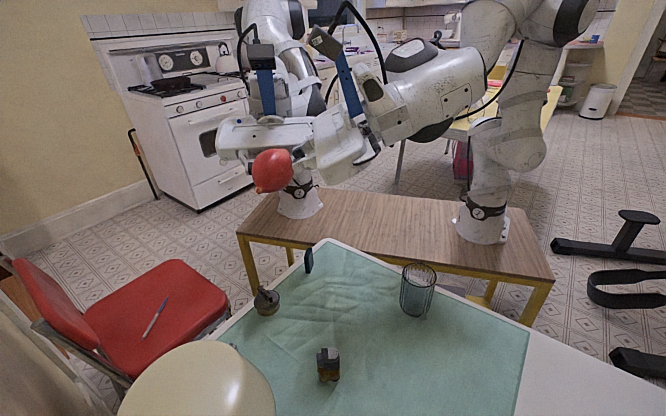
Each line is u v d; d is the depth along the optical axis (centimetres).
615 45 382.9
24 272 65.9
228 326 61.1
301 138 54.5
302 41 348.8
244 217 233.1
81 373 118.3
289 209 114.1
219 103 215.4
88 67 202.1
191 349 34.3
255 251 199.1
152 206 251.3
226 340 58.4
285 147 55.1
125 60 209.4
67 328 57.2
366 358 54.4
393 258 96.7
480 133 88.2
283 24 76.9
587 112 400.4
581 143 333.7
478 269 90.2
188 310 86.5
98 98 211.5
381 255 97.3
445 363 53.2
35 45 179.5
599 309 152.7
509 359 53.4
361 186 268.2
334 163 39.5
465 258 93.7
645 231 203.1
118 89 214.6
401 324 60.0
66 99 198.0
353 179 279.9
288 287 69.2
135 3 212.3
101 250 205.2
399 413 46.8
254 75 52.9
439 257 94.4
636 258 176.6
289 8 85.6
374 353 55.2
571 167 285.8
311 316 62.3
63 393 87.9
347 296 66.4
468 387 49.7
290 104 58.5
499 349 55.0
